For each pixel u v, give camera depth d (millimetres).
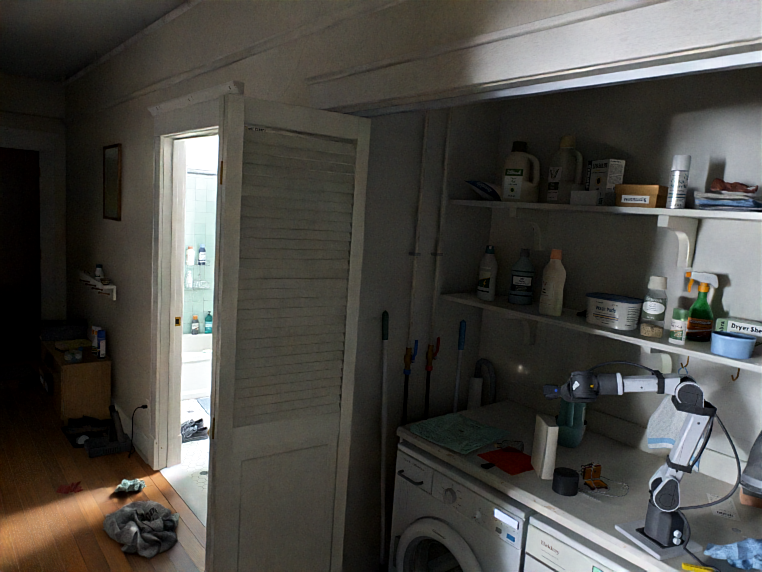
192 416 4497
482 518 1852
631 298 2034
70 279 5559
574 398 1524
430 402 2616
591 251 2292
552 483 1775
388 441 2486
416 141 2330
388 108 1803
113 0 2985
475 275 2679
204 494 3329
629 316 1962
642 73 1169
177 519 2982
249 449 1854
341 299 1976
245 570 1918
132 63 3756
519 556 1747
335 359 1987
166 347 3511
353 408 2334
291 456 1950
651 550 1454
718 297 1930
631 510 1677
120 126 4024
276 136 1761
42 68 4849
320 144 1843
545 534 1665
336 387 2022
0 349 5463
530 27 1281
